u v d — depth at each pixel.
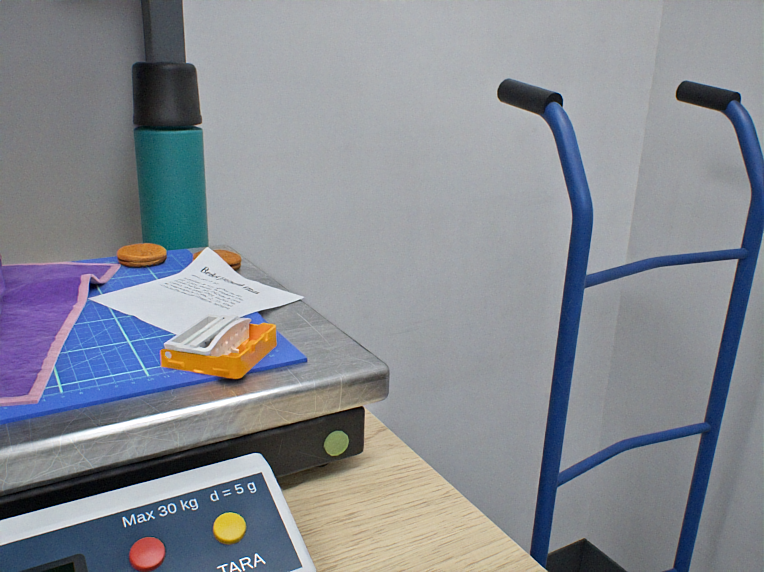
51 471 0.370
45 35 0.798
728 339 1.045
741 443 1.256
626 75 1.278
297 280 1.057
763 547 1.247
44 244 0.862
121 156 0.878
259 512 0.376
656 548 1.462
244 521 0.366
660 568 1.460
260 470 0.398
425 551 0.412
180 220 0.788
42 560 0.332
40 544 0.337
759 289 1.187
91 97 0.841
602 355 1.481
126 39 0.842
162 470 0.412
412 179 1.108
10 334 0.483
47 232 0.860
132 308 0.543
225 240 0.980
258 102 0.946
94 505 0.362
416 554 0.410
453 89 1.098
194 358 0.437
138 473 0.404
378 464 0.498
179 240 0.794
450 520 0.440
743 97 1.166
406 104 1.063
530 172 1.229
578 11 1.178
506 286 1.281
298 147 0.994
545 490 0.925
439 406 1.284
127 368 0.443
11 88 0.796
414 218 1.132
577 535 1.631
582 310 1.407
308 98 0.980
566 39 1.183
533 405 1.416
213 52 0.897
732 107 0.991
